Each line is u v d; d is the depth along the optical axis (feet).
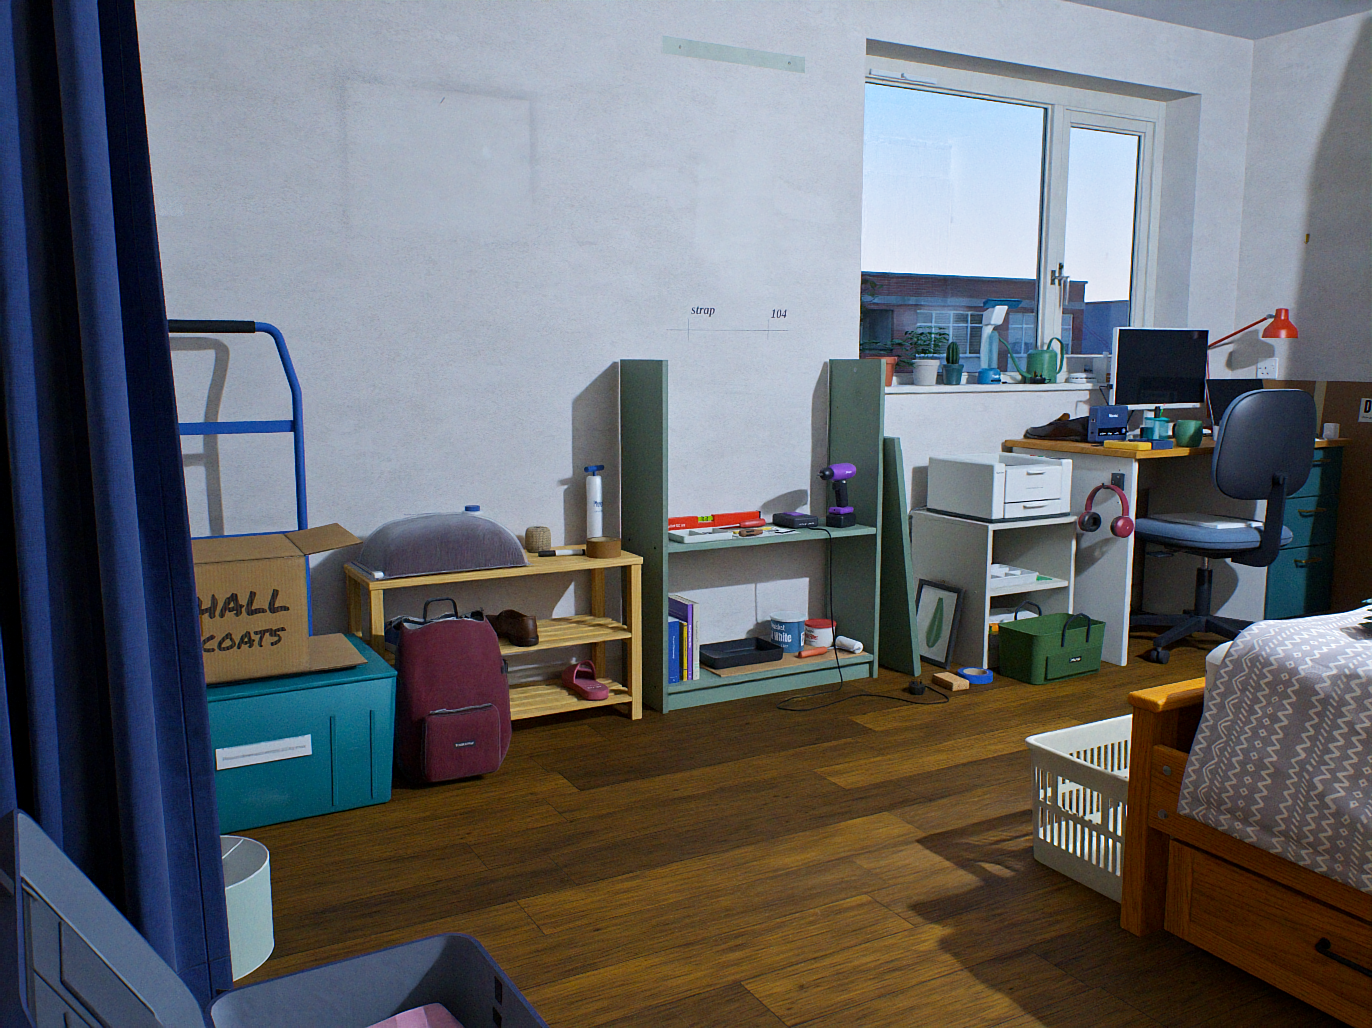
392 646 9.963
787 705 11.322
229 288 9.621
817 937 6.817
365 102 9.964
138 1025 4.411
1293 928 6.048
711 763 9.714
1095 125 14.995
